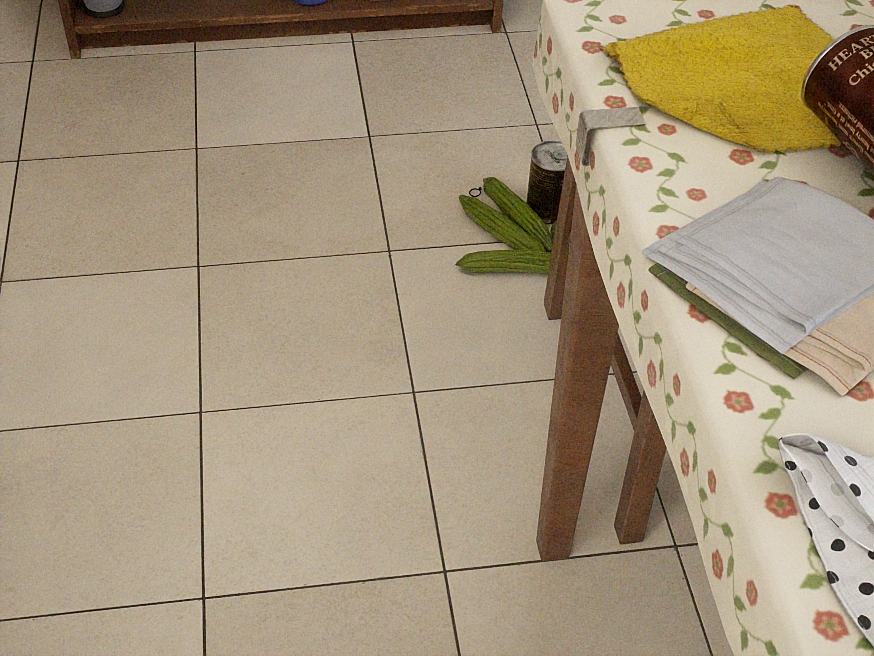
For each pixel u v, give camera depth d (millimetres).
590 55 993
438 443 1683
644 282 832
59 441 1673
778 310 776
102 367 1767
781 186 862
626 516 1529
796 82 966
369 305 1866
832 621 637
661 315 802
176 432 1687
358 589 1521
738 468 705
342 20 2359
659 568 1551
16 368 1763
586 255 1165
